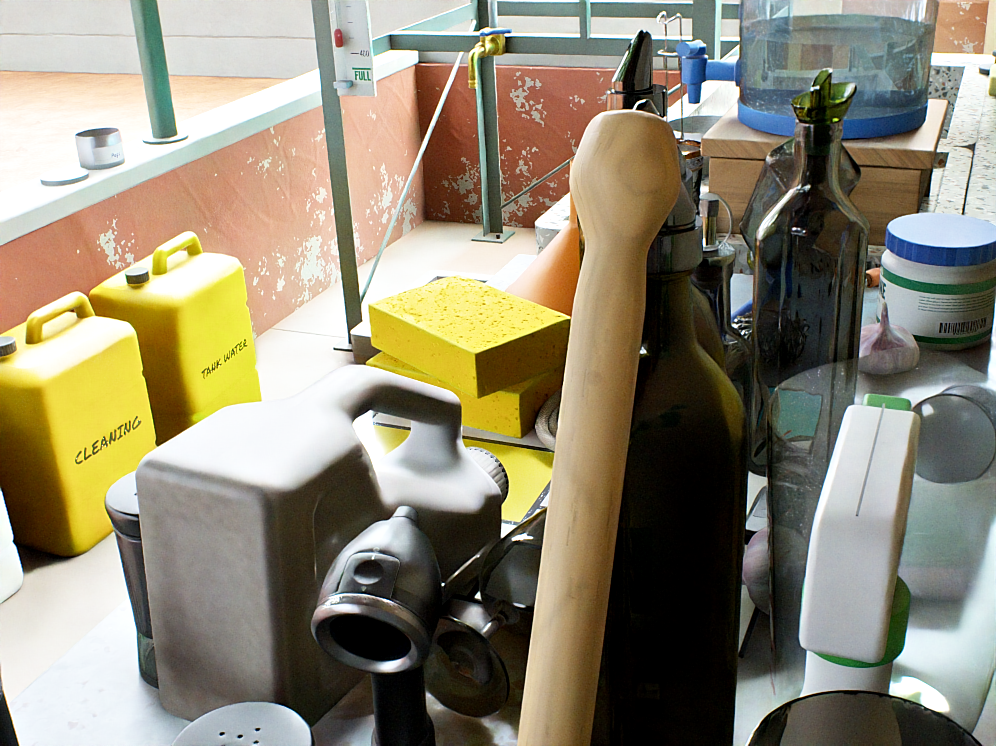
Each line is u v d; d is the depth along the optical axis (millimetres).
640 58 713
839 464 360
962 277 1034
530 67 3708
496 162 3780
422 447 768
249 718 483
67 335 2235
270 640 570
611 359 305
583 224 313
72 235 2496
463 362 922
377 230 3752
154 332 2440
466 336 936
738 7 3294
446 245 3821
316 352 3088
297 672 585
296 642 580
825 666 374
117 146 2613
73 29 6969
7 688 1908
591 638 306
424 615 457
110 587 2157
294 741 470
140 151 2742
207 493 560
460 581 735
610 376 305
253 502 548
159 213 2752
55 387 2122
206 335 2521
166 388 2492
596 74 3635
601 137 306
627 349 307
